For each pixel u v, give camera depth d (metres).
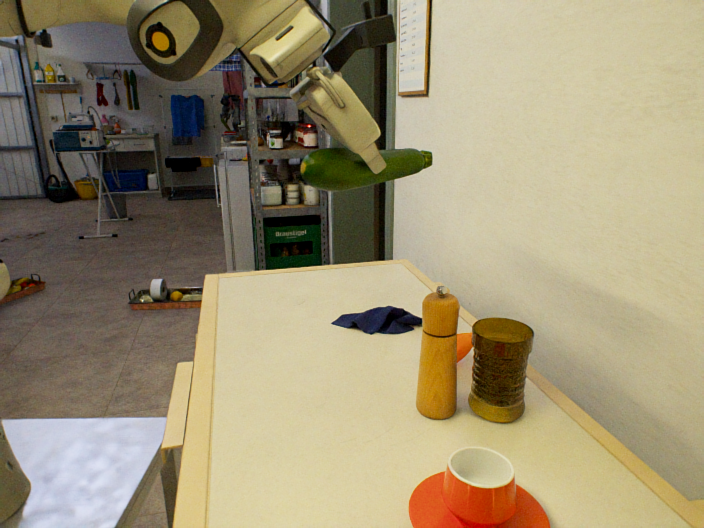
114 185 6.986
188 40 0.503
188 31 0.498
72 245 4.720
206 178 7.660
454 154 1.198
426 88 1.309
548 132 0.839
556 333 0.860
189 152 7.494
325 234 2.903
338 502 0.530
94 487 0.791
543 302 0.890
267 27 0.499
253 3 0.492
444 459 0.593
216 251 4.492
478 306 1.137
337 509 0.521
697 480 0.608
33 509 0.749
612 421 0.743
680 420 0.625
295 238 2.915
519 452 0.604
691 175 0.584
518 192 0.941
